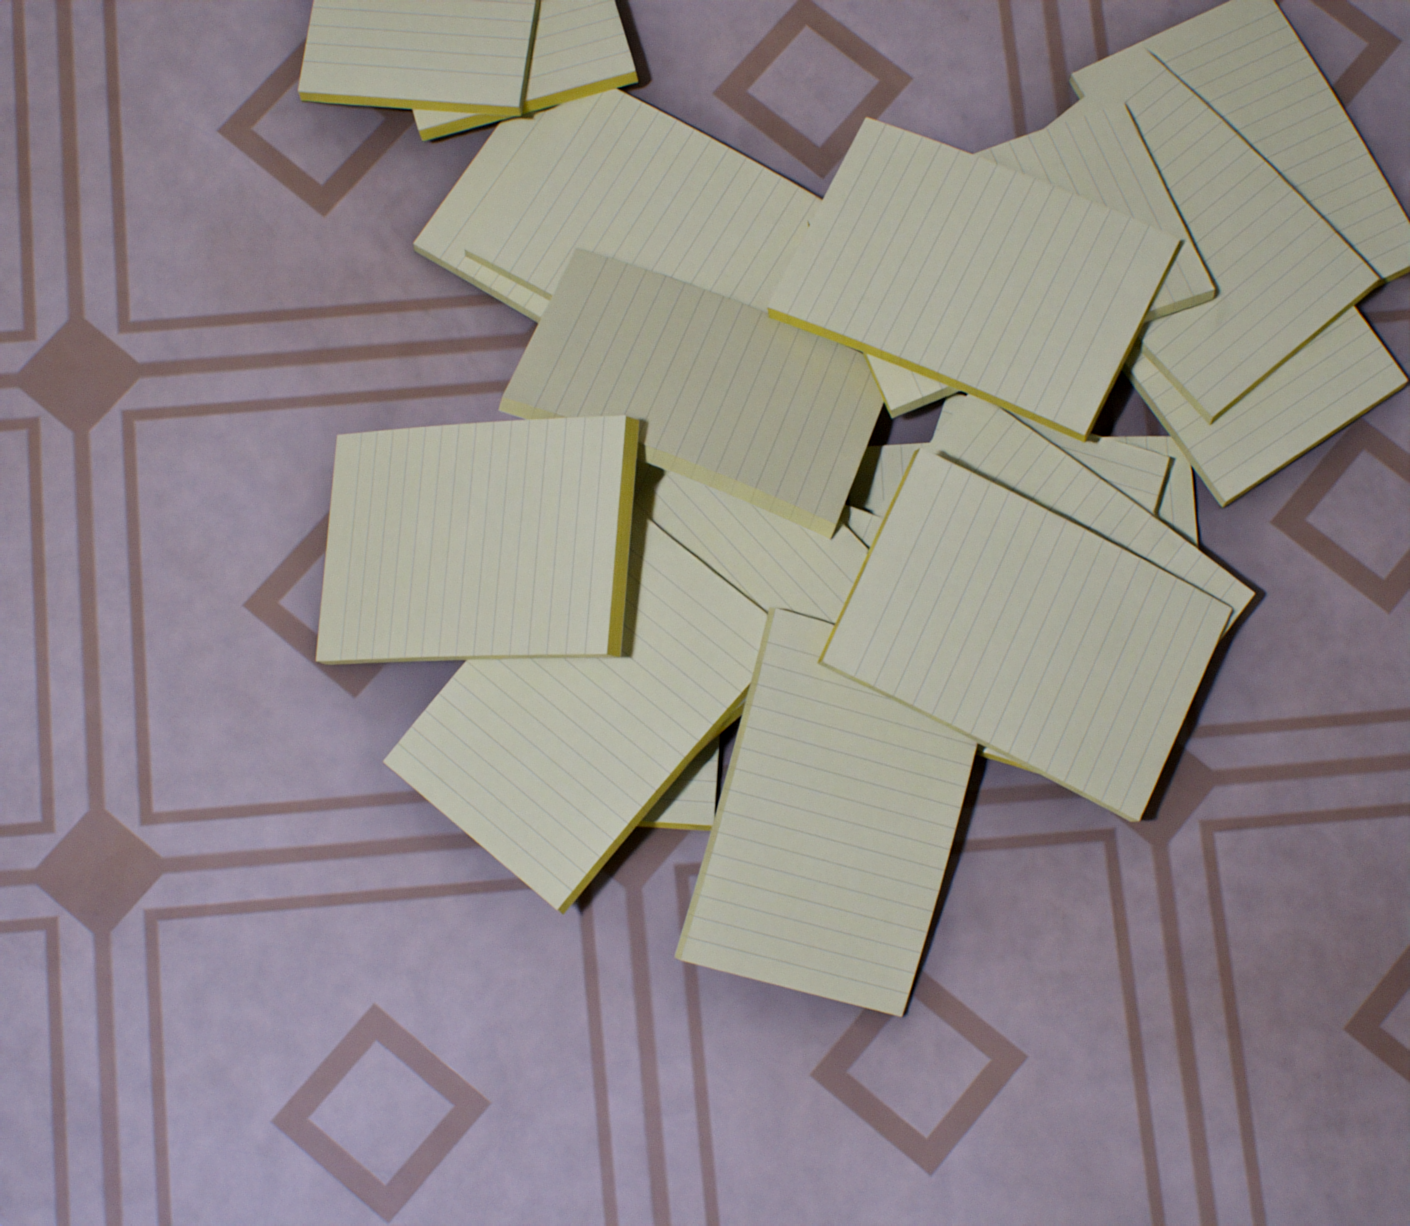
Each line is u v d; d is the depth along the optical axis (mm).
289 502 1558
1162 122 1581
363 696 1532
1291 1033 1493
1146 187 1556
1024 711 1471
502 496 1487
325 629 1529
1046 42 1626
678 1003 1495
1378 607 1549
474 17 1584
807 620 1468
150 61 1619
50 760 1522
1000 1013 1495
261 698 1531
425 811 1518
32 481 1559
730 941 1461
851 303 1534
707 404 1509
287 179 1602
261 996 1494
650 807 1471
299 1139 1476
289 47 1621
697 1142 1478
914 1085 1485
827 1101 1483
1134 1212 1471
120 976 1495
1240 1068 1489
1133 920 1507
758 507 1494
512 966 1498
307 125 1610
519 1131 1478
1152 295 1523
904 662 1464
